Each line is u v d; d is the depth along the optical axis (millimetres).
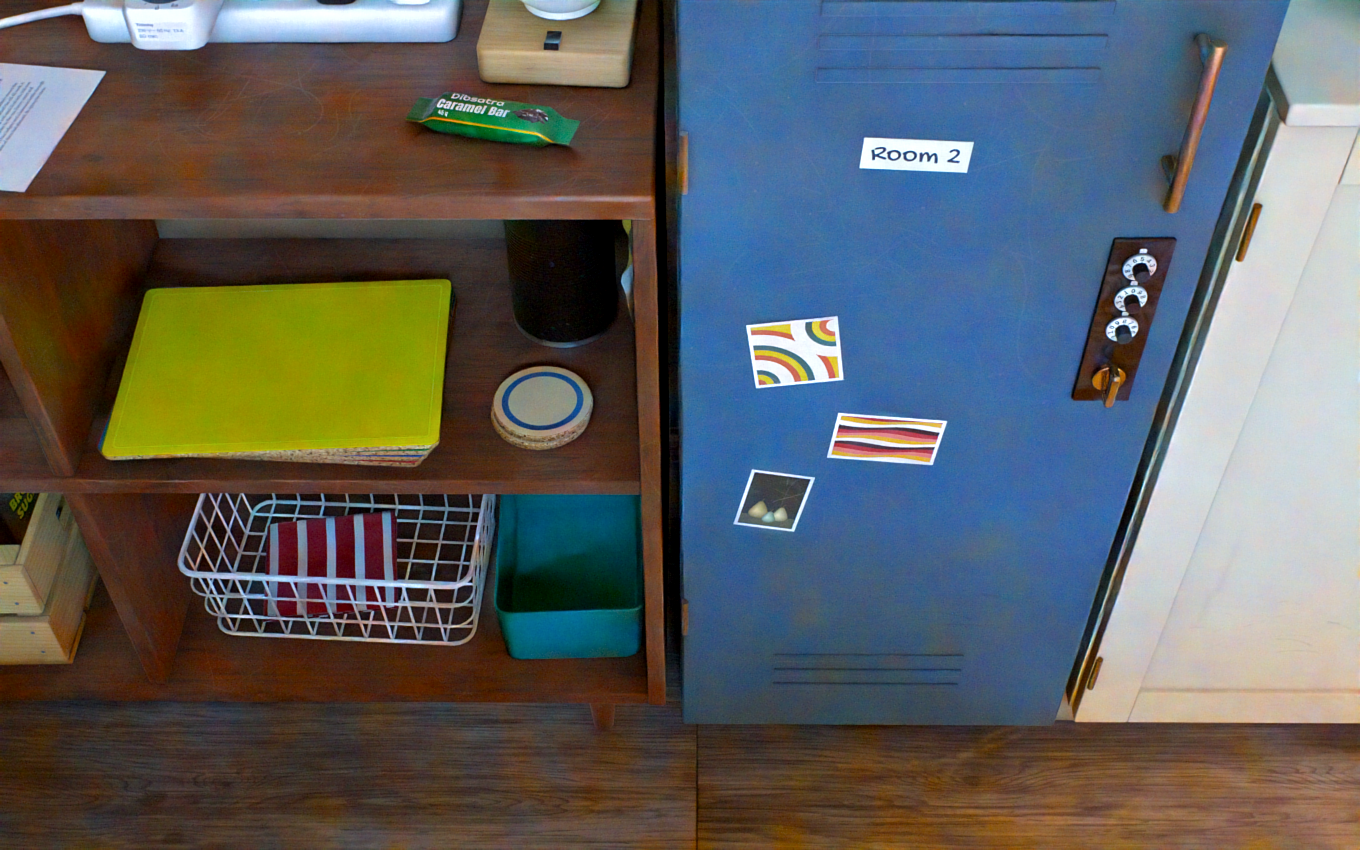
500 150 1125
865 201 1098
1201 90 984
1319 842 1603
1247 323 1182
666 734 1696
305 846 1610
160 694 1588
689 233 1122
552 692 1581
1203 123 1002
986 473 1315
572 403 1385
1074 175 1079
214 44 1220
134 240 1493
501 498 1637
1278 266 1139
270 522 1735
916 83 1024
